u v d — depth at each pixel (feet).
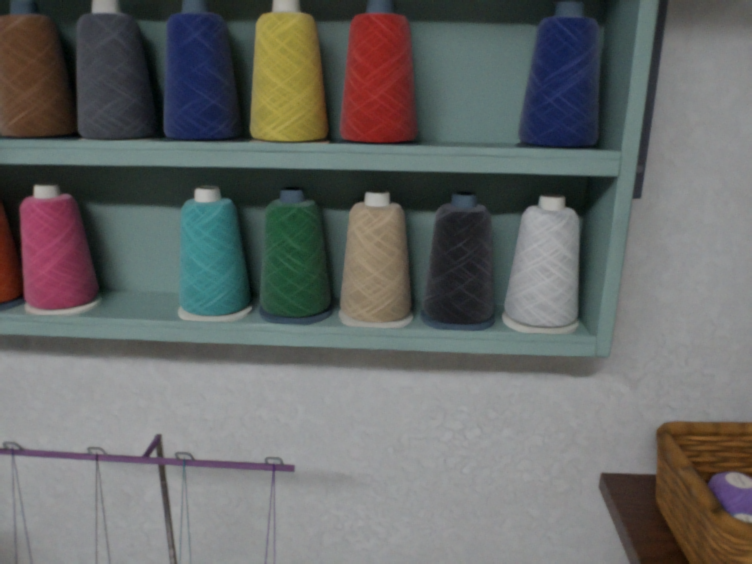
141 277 1.930
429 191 1.791
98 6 1.529
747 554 1.448
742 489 1.715
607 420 2.005
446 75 1.688
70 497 2.238
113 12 1.542
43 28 1.567
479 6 1.628
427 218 1.816
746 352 1.903
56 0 1.686
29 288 1.734
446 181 1.779
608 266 1.557
